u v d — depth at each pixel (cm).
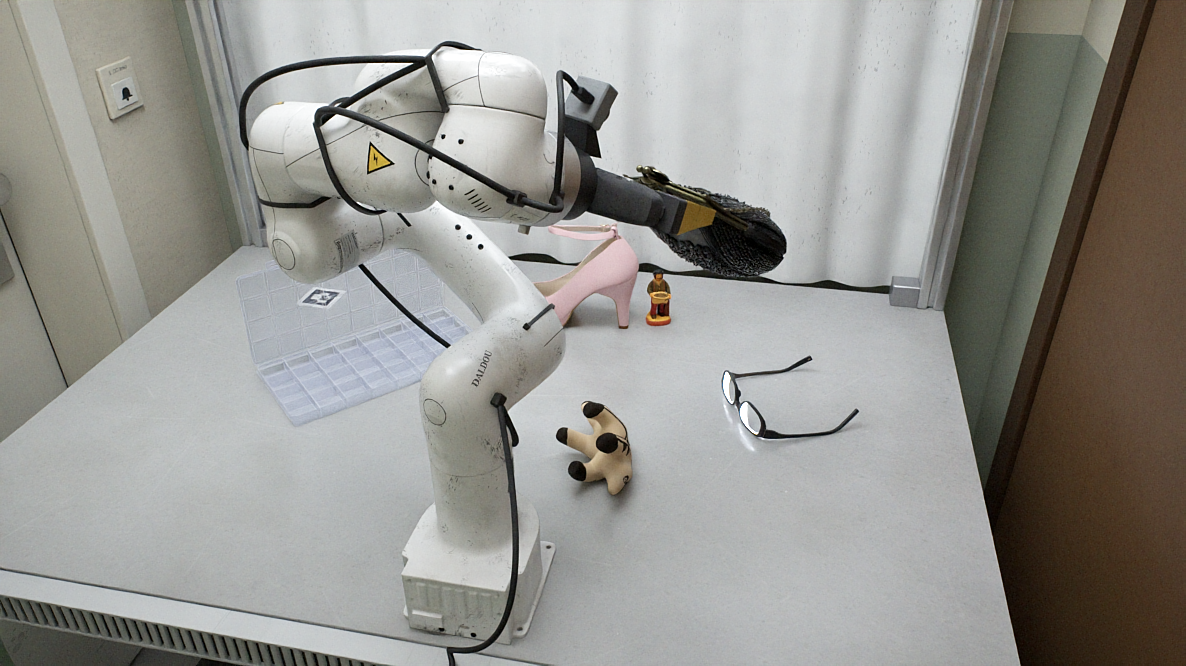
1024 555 124.6
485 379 80.4
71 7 136.9
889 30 128.5
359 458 113.6
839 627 90.3
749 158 143.7
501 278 88.7
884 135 136.0
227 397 125.1
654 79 140.5
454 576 86.6
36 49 129.6
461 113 65.7
